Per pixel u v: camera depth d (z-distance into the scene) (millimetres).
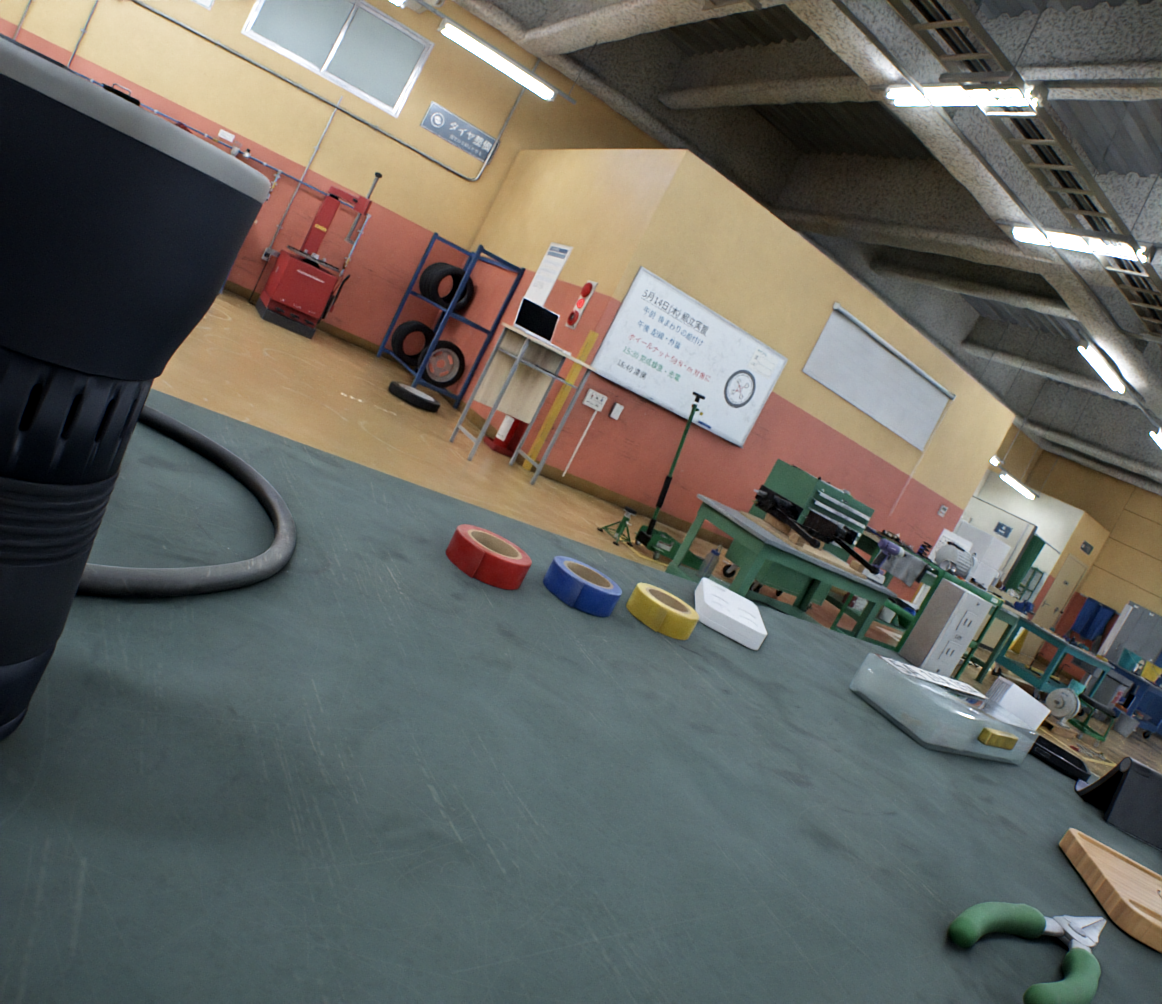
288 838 208
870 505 8313
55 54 6417
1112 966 372
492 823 263
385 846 225
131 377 162
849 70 6598
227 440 517
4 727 178
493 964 199
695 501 7218
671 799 343
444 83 8087
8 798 168
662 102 9073
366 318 8693
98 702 217
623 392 6464
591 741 361
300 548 409
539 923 224
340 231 8218
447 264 8333
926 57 5411
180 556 331
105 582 266
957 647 1024
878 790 480
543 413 6363
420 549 505
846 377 7469
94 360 151
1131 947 409
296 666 297
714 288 6475
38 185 131
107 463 171
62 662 225
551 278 7005
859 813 428
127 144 136
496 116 8460
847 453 7865
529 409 6050
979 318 12832
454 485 4572
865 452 7978
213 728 236
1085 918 399
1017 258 7090
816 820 392
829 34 5091
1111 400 13078
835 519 5824
